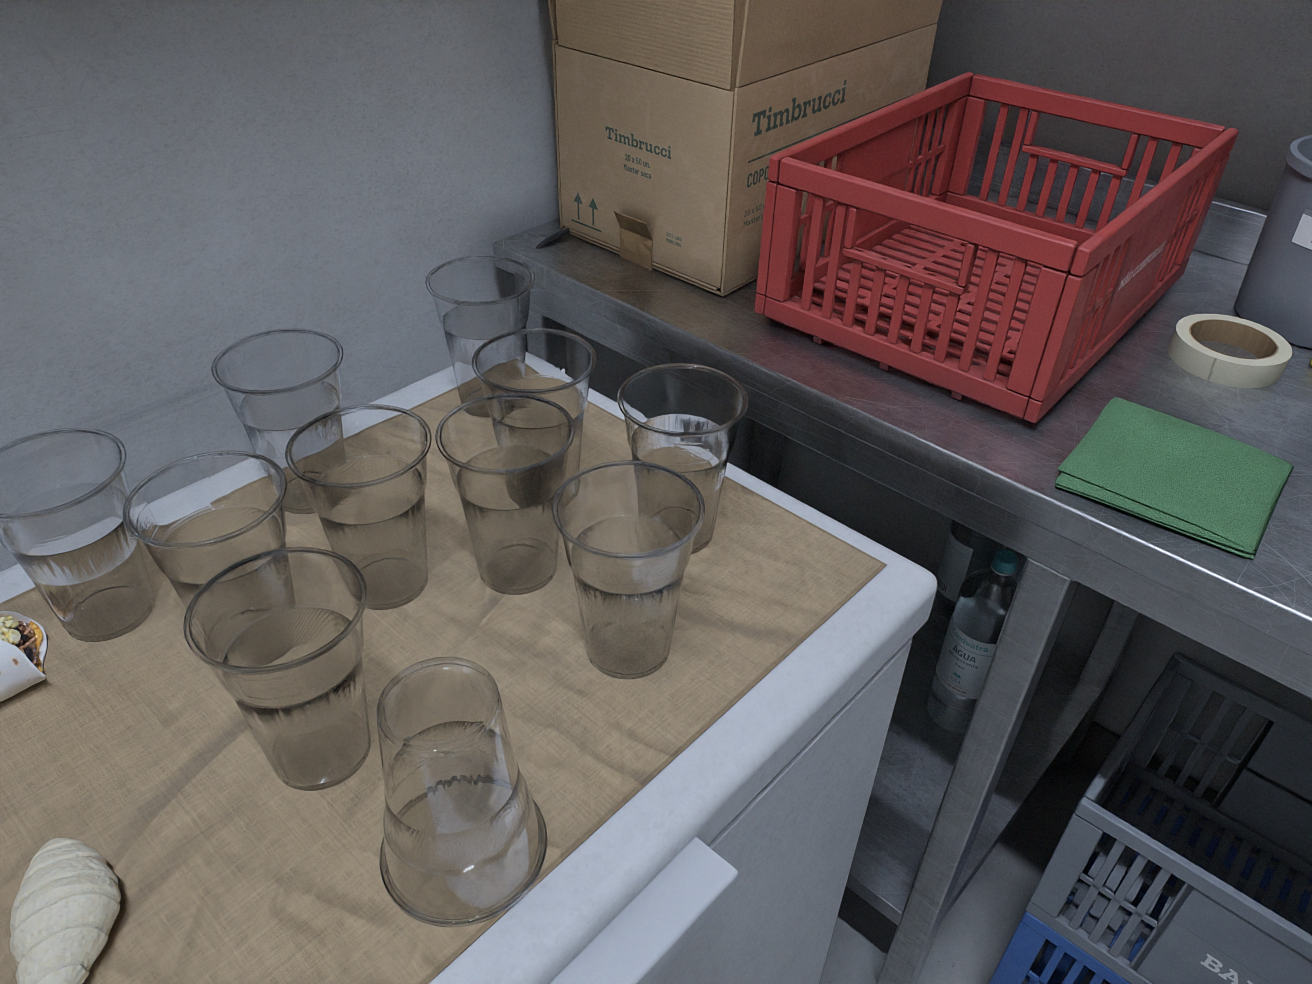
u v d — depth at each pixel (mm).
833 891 991
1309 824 1191
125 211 827
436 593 731
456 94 1022
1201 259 1124
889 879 1231
